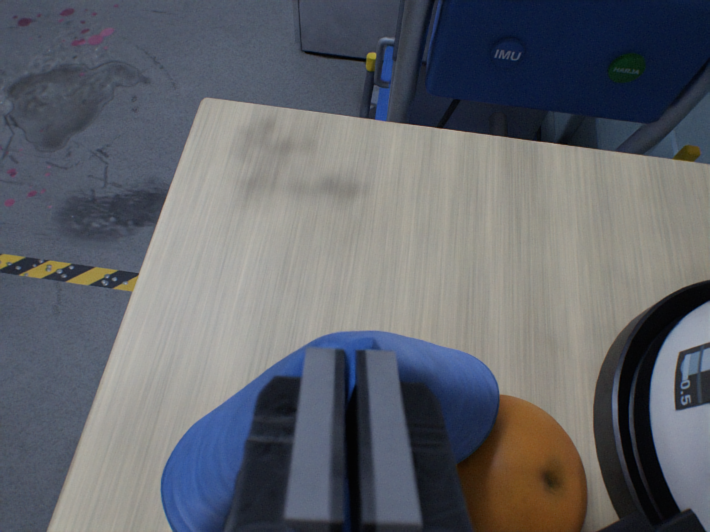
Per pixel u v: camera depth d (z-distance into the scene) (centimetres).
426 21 43.1
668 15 38.6
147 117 149.1
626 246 31.2
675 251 31.2
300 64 161.0
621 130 91.3
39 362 116.3
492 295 29.4
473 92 47.8
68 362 116.5
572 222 31.8
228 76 157.5
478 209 32.0
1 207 133.8
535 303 29.3
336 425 7.1
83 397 113.2
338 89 156.9
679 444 21.4
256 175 32.4
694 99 46.4
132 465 24.6
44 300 122.9
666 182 33.5
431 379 13.0
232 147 33.3
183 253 29.8
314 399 7.5
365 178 32.7
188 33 165.2
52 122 146.9
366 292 29.2
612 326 28.8
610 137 95.3
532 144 34.5
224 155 33.0
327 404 7.5
